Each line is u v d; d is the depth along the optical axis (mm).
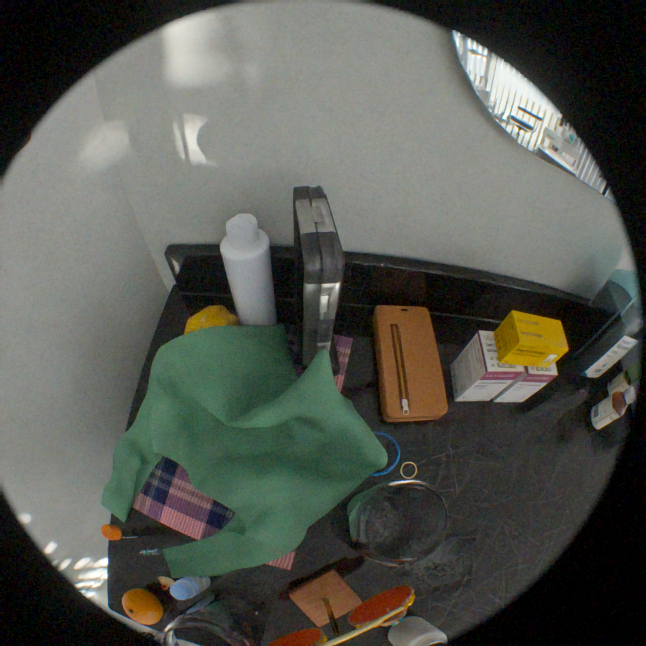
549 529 247
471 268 379
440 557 257
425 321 404
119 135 242
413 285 393
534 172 230
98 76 166
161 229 372
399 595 163
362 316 432
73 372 380
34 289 262
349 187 306
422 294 406
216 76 197
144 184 307
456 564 249
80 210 271
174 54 168
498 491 294
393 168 277
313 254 213
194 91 210
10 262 212
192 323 348
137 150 264
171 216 353
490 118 196
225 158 283
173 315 431
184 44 159
